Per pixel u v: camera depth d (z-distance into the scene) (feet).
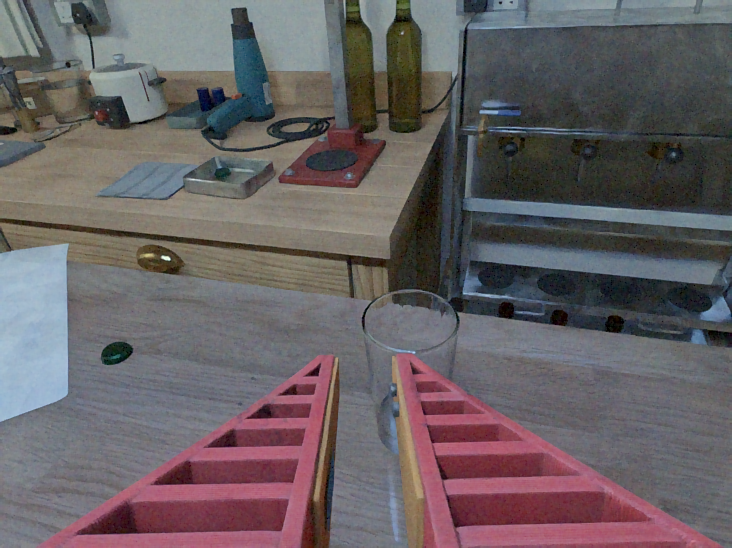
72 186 3.024
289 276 2.703
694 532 0.183
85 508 1.199
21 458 1.332
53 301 1.928
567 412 1.349
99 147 3.613
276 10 3.924
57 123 4.213
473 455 0.242
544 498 0.212
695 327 3.367
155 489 0.216
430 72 3.762
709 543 0.177
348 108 3.052
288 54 4.107
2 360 1.660
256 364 1.576
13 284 2.049
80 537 0.186
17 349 1.702
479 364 1.517
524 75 2.736
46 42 4.685
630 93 2.641
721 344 3.585
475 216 3.971
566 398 1.389
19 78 4.884
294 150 3.313
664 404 1.351
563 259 4.470
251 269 2.754
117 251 2.987
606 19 2.625
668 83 2.565
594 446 1.256
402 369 0.356
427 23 3.670
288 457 0.242
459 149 3.138
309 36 3.969
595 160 3.892
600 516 0.215
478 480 0.218
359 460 1.264
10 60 4.916
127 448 1.338
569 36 2.568
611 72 2.609
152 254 2.835
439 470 0.244
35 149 3.608
